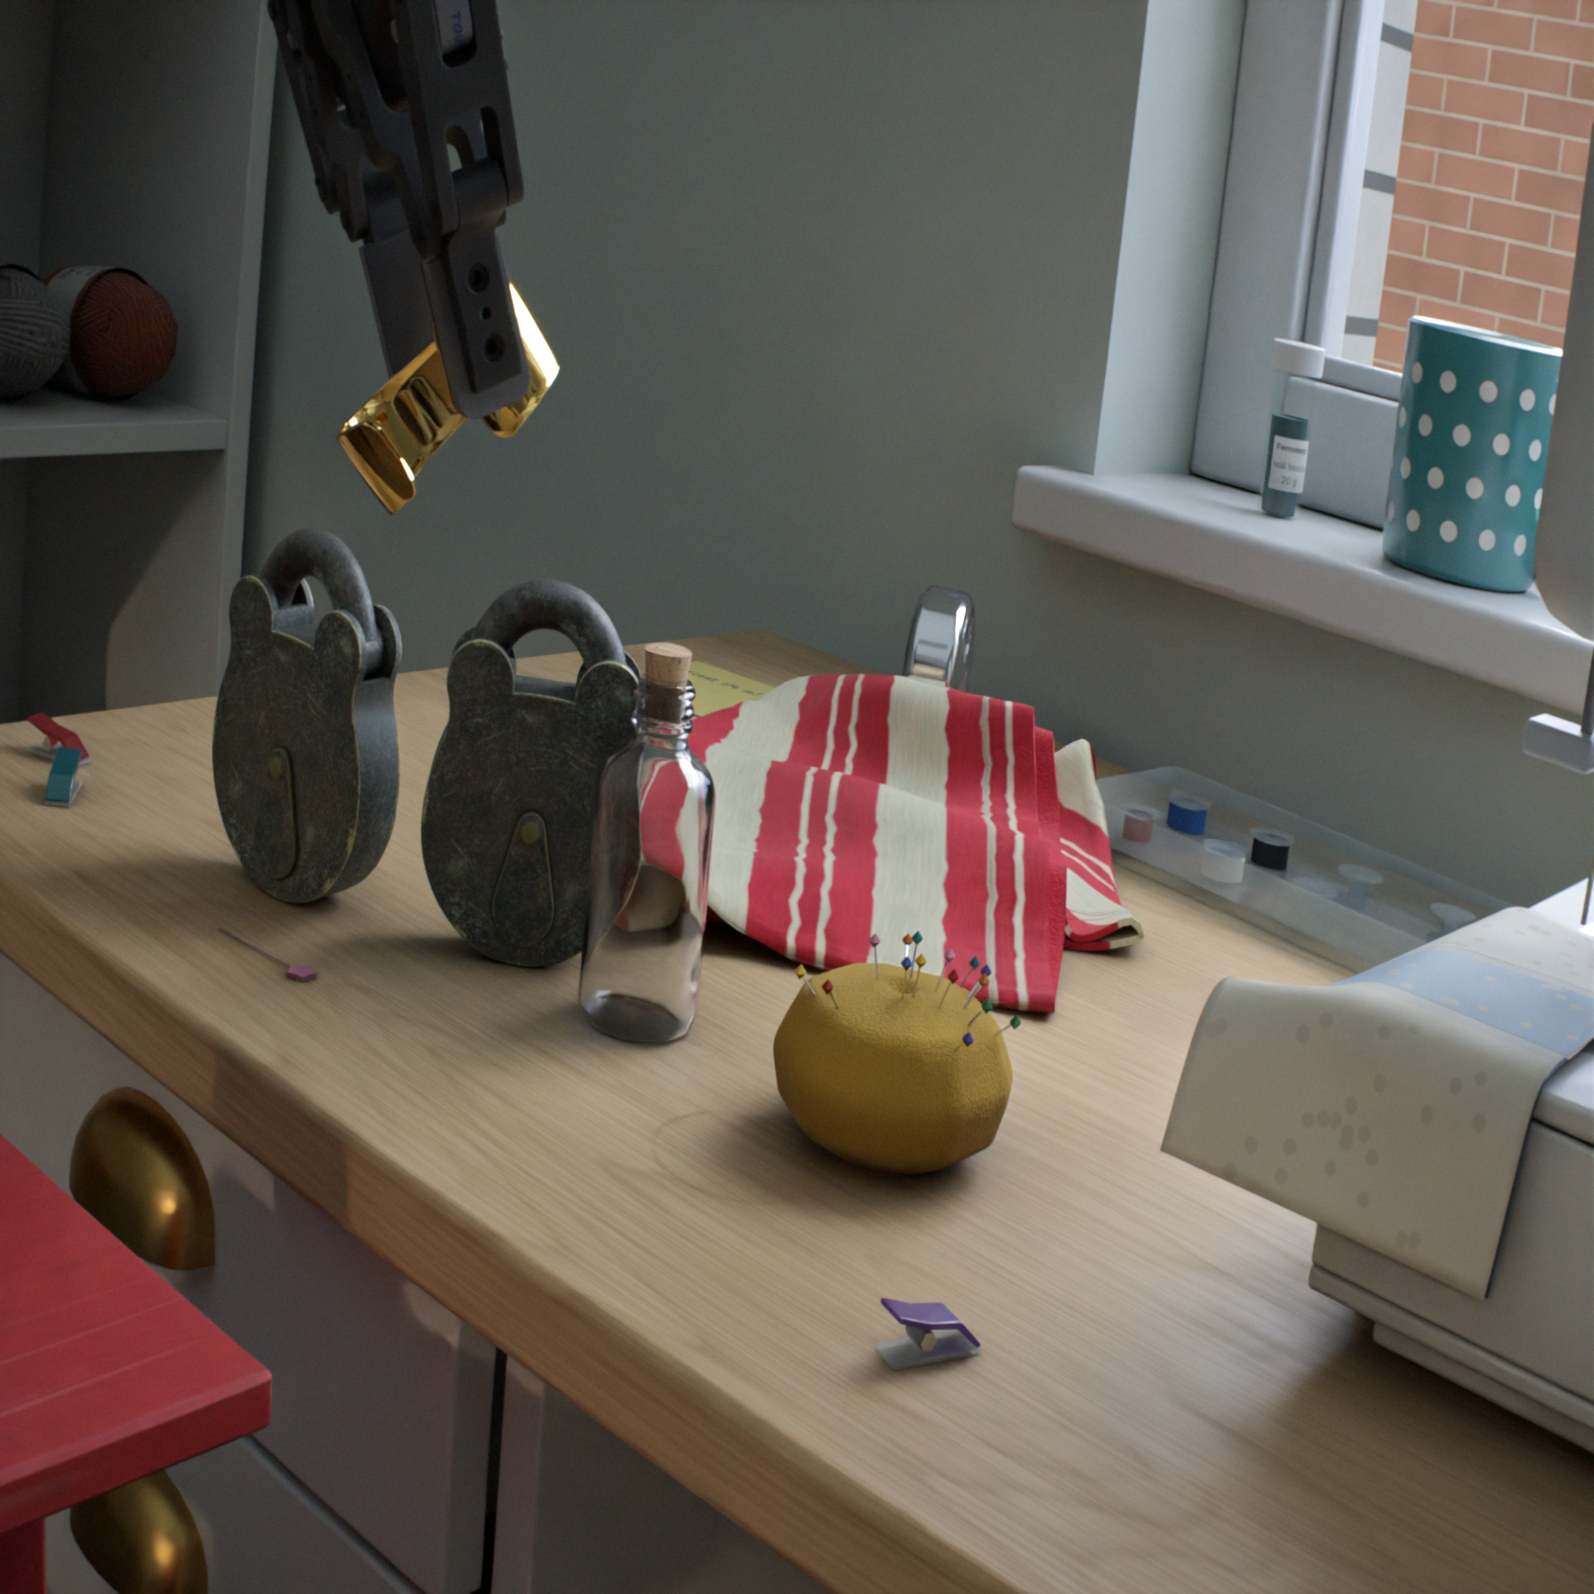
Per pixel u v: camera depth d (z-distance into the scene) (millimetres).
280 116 1578
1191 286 1166
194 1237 704
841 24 1214
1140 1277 594
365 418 624
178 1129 718
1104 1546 472
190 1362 454
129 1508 740
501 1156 601
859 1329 546
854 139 1215
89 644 1739
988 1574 458
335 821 728
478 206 546
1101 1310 573
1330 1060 552
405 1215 583
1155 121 1106
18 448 1441
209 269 1580
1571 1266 518
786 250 1255
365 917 748
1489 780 992
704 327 1304
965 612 1015
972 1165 644
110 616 1713
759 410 1280
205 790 842
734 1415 504
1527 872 982
